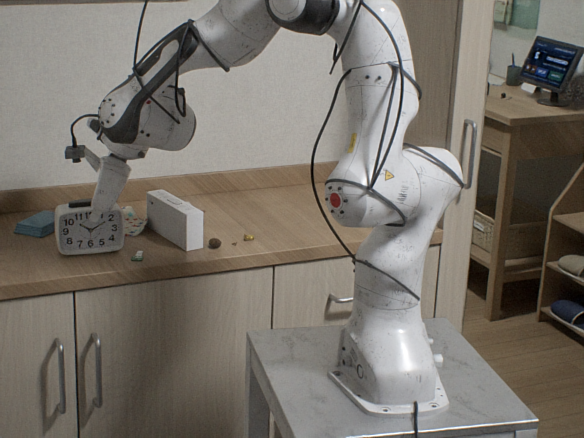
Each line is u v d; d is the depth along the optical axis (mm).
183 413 2081
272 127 2411
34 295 1865
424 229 1619
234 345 2079
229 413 2126
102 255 1986
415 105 1579
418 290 1646
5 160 2182
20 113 2163
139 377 2014
